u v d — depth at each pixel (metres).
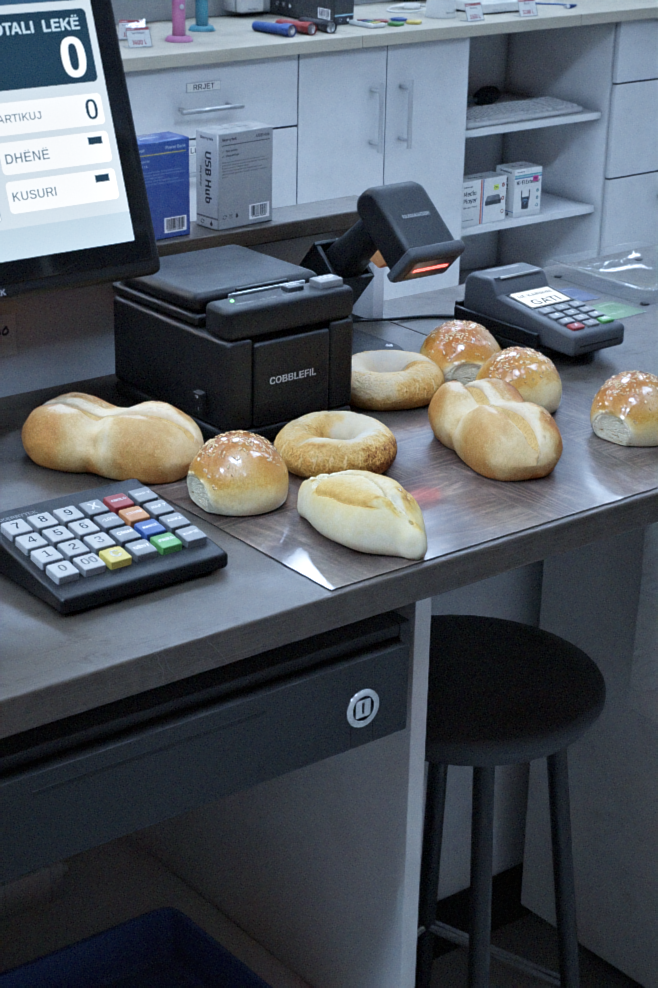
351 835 1.692
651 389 1.727
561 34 5.170
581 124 5.184
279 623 1.396
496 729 1.839
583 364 1.962
